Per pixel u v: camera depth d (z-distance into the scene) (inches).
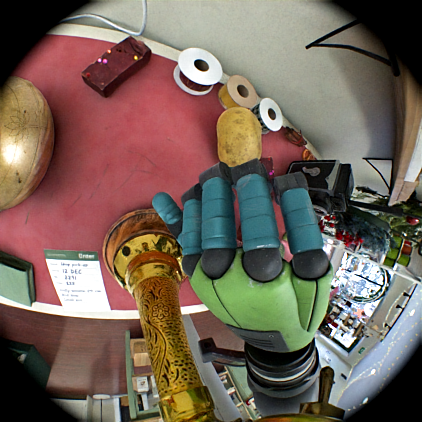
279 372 2.17
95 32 3.15
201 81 5.98
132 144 6.48
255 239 2.03
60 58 2.91
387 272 79.03
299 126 12.38
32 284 4.57
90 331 31.62
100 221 6.58
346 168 7.36
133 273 4.85
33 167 2.81
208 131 8.17
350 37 2.27
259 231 2.04
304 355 2.30
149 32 4.62
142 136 6.60
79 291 6.47
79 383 29.91
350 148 11.67
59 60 2.93
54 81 3.31
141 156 6.86
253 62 6.51
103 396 37.08
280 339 2.13
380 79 3.23
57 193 5.11
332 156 15.44
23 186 2.71
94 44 3.50
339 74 4.70
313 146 15.23
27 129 2.16
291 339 2.15
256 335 2.29
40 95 2.25
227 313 2.33
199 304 11.25
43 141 2.87
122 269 5.50
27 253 4.51
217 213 2.54
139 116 6.21
